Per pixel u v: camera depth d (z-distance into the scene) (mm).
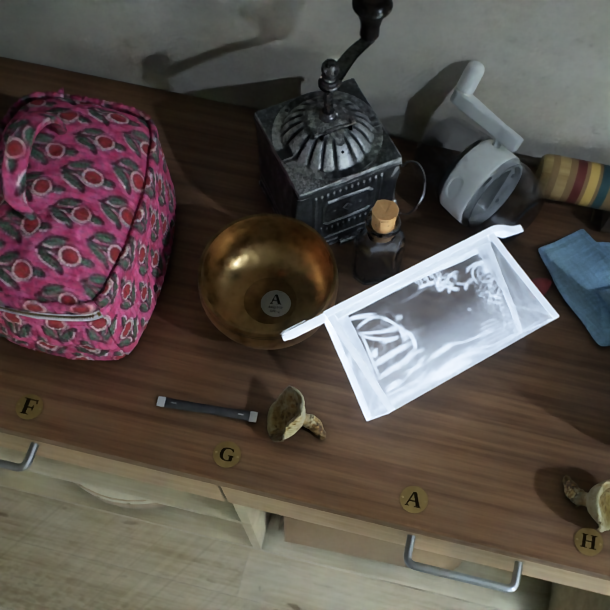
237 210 842
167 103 893
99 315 676
